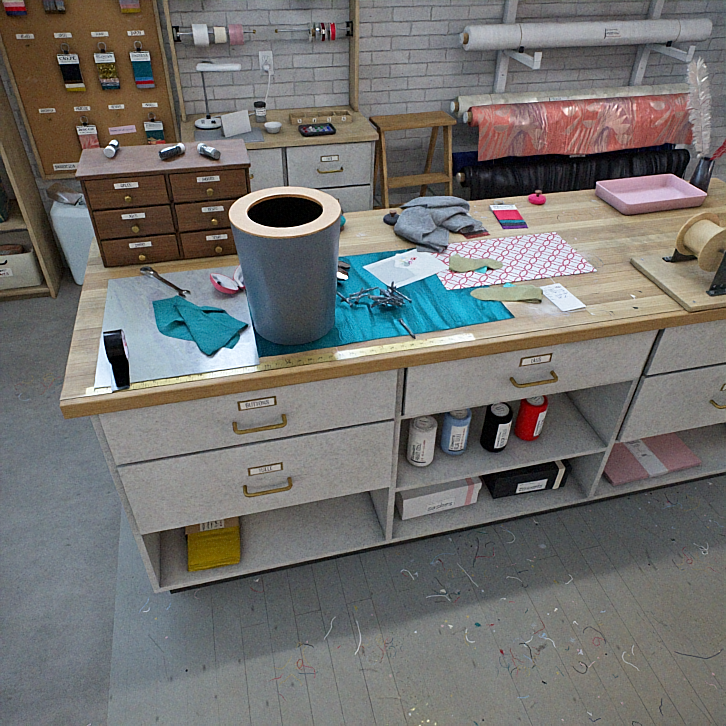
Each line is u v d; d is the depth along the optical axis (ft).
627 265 5.951
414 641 6.048
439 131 11.815
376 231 6.424
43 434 8.168
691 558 6.844
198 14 9.627
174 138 10.603
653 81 12.305
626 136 11.387
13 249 10.602
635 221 6.726
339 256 5.989
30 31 9.157
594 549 6.918
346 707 5.557
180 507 5.289
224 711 5.512
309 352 4.778
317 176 10.044
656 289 5.610
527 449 6.425
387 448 5.499
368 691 5.669
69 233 10.366
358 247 6.140
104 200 5.334
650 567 6.749
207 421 4.765
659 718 5.532
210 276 5.358
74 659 5.850
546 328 5.092
